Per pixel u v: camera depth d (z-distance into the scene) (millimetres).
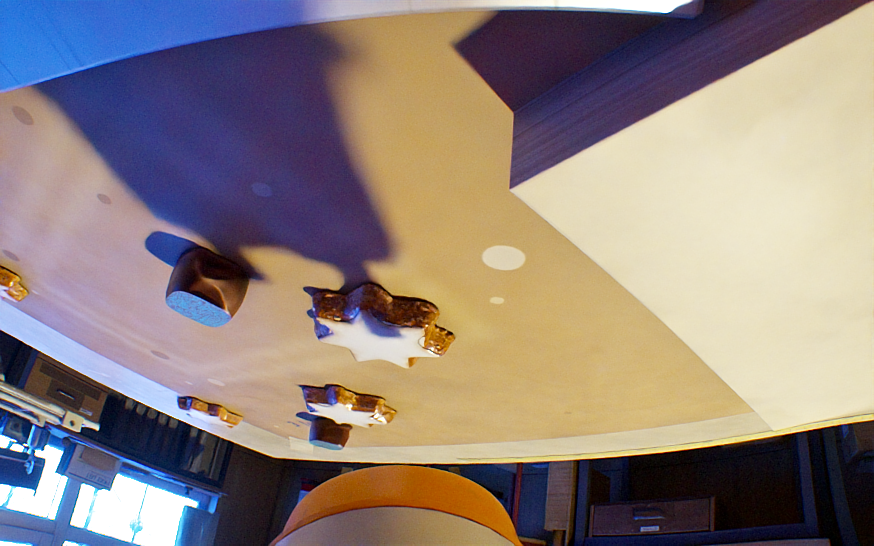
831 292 104
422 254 160
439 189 133
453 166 125
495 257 156
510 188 95
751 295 112
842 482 1242
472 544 94
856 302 106
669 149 80
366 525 96
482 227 144
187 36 85
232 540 3394
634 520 1648
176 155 135
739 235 94
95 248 193
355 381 277
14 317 322
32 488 2222
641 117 76
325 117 117
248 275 190
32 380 1973
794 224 88
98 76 110
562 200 95
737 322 123
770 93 65
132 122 125
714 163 80
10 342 2592
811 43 56
